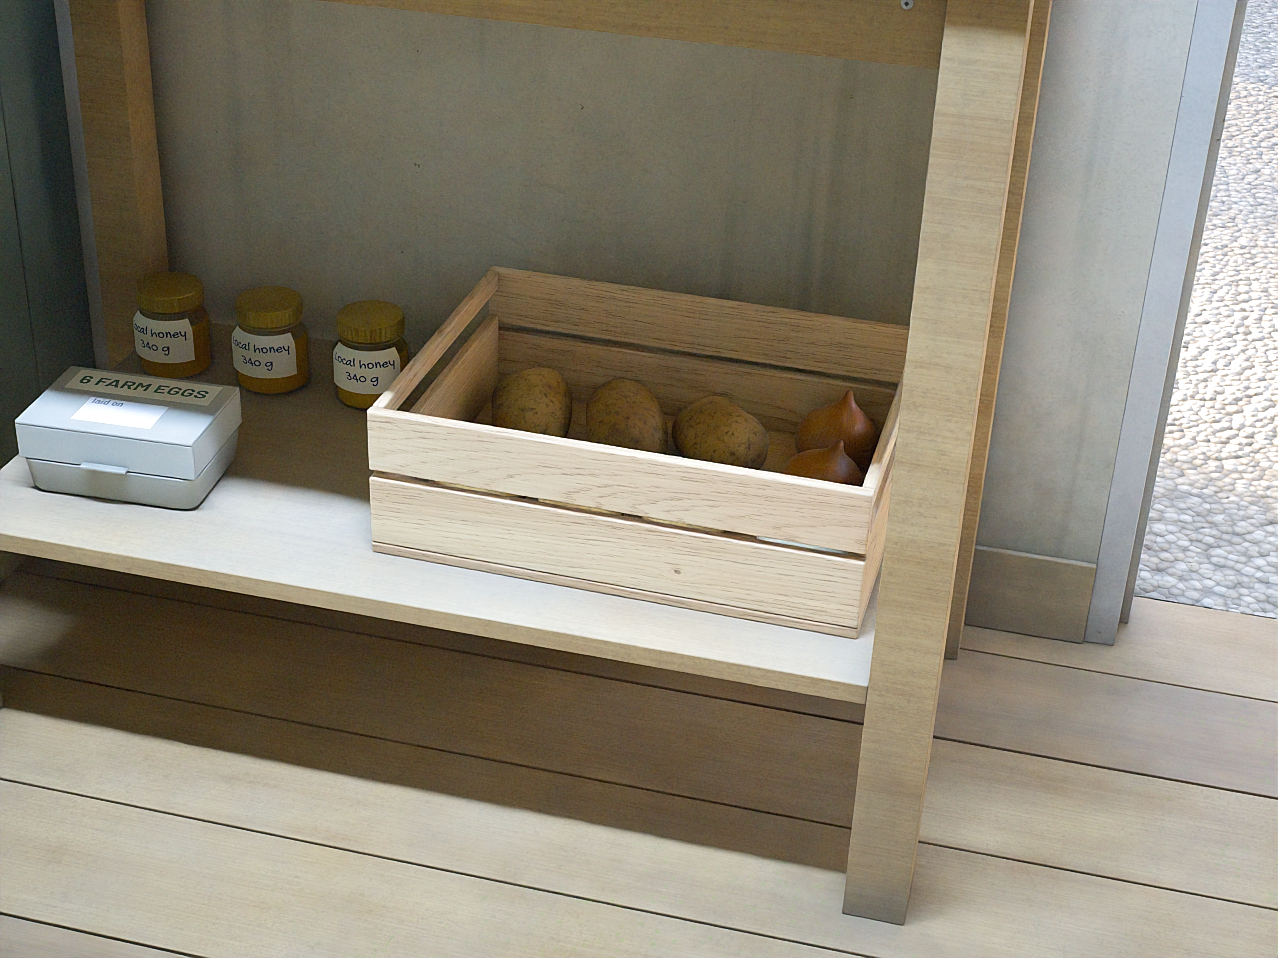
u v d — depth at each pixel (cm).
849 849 151.7
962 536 179.5
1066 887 158.7
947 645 185.5
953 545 136.4
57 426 160.5
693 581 151.1
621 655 148.9
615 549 151.6
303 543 159.0
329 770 168.5
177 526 160.7
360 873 157.2
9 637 184.1
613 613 151.7
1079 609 187.3
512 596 153.3
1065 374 176.8
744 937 152.3
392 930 151.7
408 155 182.9
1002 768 172.0
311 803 164.6
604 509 150.2
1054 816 166.5
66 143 190.7
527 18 126.7
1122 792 169.6
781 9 122.2
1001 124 121.1
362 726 174.1
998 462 182.7
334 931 151.4
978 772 171.4
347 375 177.3
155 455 159.9
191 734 172.2
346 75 180.6
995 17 118.1
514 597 153.2
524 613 151.3
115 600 190.2
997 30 118.4
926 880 158.8
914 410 132.1
